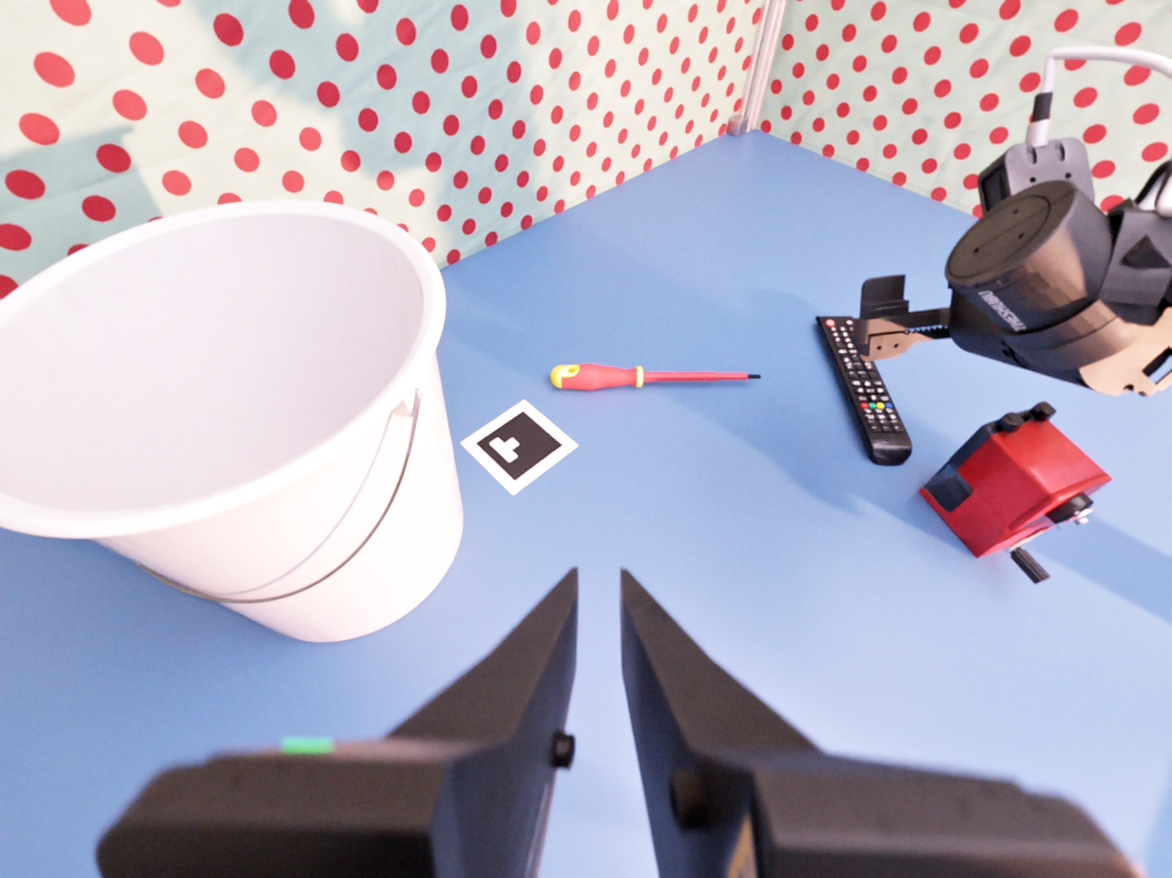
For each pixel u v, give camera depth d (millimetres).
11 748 418
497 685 78
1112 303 256
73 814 392
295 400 525
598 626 471
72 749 417
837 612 476
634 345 686
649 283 763
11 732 425
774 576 497
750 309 727
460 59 628
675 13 795
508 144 738
